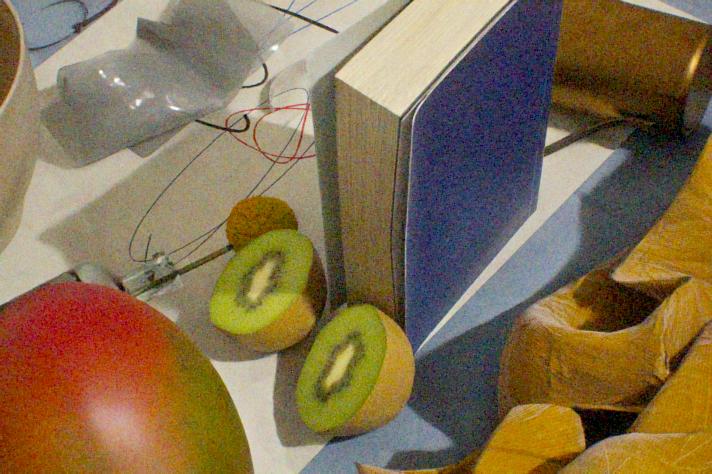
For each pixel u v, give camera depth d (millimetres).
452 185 605
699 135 735
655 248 636
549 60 622
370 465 584
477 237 667
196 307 709
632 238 701
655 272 627
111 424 550
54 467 544
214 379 595
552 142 744
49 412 546
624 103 710
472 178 620
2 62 746
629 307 635
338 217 634
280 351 686
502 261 702
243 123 781
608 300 634
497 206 667
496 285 694
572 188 724
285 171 756
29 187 773
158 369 568
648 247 638
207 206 748
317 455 649
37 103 703
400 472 590
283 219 702
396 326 635
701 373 556
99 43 835
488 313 685
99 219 752
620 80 705
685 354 570
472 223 651
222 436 579
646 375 566
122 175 769
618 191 720
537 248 704
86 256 738
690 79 690
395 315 640
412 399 661
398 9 566
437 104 543
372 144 552
